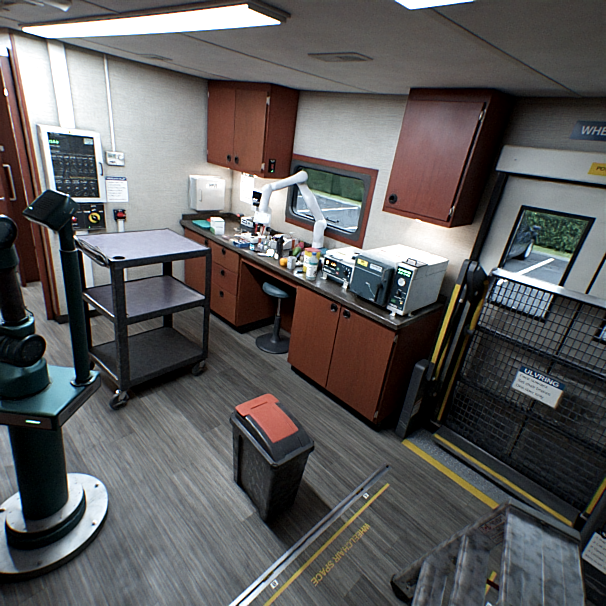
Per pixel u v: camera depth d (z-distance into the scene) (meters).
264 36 1.520
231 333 3.737
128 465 2.240
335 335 2.743
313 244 3.290
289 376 3.208
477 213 2.459
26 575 1.691
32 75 2.788
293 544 1.946
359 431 2.723
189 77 3.494
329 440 2.605
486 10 0.952
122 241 2.576
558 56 1.294
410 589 1.756
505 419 2.642
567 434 2.255
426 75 1.858
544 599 1.145
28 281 4.186
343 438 2.640
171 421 2.581
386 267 2.349
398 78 2.035
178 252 2.526
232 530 1.969
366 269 2.456
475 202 2.400
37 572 1.703
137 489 2.111
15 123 2.909
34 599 1.642
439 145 2.212
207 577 1.770
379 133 2.827
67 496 1.863
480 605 1.318
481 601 1.329
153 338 3.122
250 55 1.988
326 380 2.901
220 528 1.971
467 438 2.815
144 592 1.696
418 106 2.255
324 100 3.114
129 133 3.322
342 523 2.080
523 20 0.995
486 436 2.761
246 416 1.982
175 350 3.002
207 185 3.871
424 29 1.151
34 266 4.170
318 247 3.281
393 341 2.398
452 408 2.898
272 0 1.082
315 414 2.821
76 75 2.949
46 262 3.362
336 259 2.739
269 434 1.899
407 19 1.080
